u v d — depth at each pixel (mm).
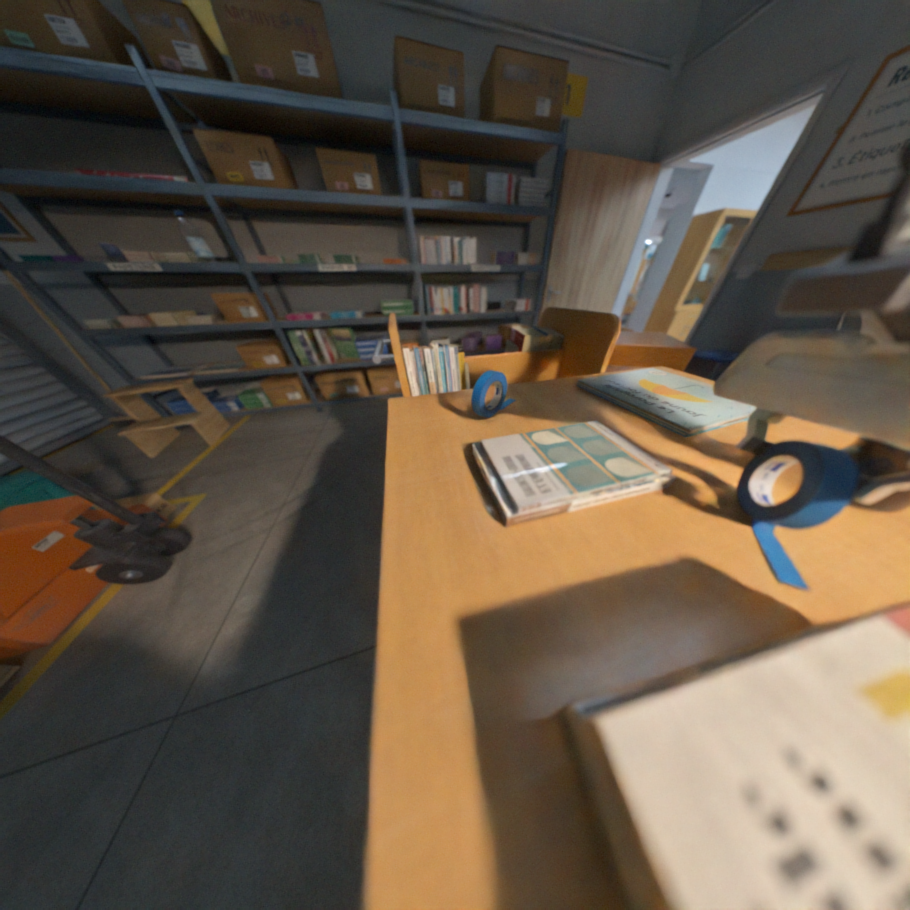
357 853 481
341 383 2173
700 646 146
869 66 1148
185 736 612
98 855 484
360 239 1899
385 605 168
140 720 636
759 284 1626
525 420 399
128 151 1389
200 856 481
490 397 485
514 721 122
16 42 973
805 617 158
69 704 663
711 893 61
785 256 1485
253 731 617
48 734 618
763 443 221
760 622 156
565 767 110
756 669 96
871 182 1192
